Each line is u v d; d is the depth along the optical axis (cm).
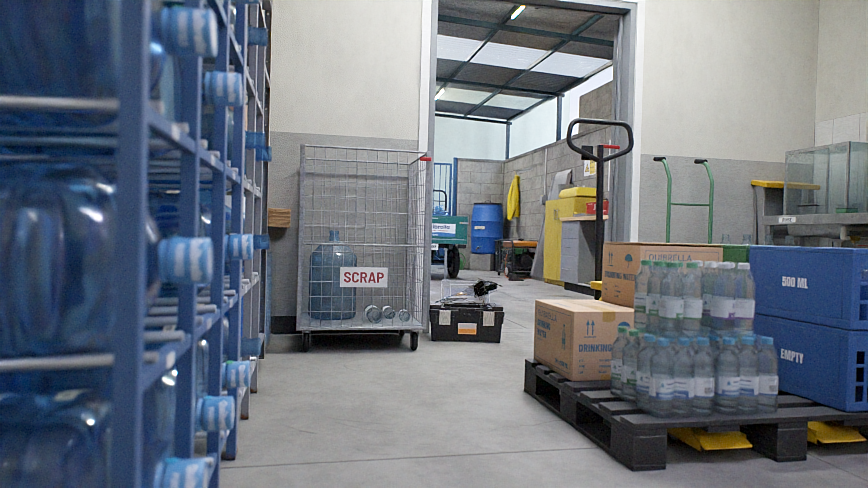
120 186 62.1
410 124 356.8
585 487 143.5
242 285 165.0
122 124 62.0
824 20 411.9
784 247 191.3
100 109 69.5
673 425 155.9
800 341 184.4
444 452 164.1
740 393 165.2
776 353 193.7
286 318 343.6
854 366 168.4
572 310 198.4
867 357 169.3
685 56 395.0
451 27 653.8
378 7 351.2
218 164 116.1
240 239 137.5
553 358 211.6
